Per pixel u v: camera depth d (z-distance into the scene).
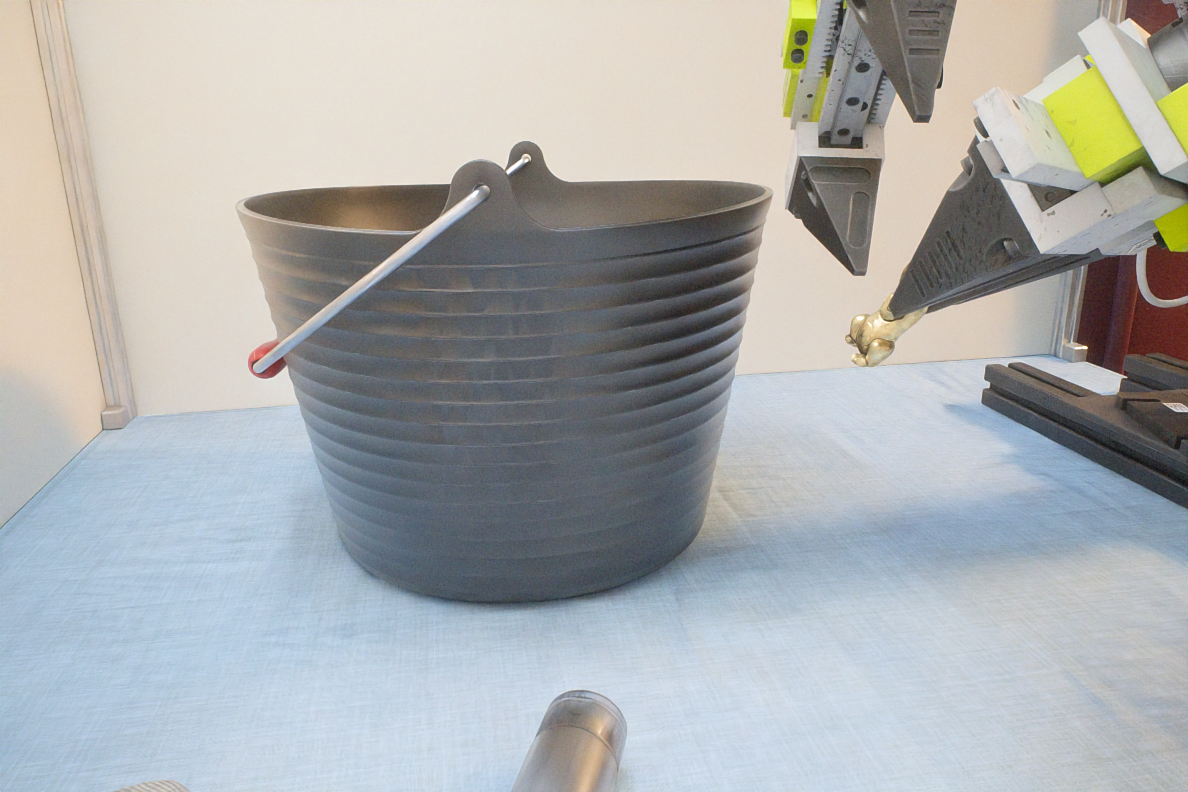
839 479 0.694
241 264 0.849
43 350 0.721
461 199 0.404
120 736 0.416
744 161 0.906
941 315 0.998
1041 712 0.421
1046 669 0.454
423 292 0.427
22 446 0.674
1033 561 0.562
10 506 0.649
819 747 0.401
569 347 0.443
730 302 0.503
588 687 0.446
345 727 0.420
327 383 0.484
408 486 0.486
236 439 0.804
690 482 0.538
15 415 0.667
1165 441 0.628
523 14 0.828
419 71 0.827
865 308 0.978
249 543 0.605
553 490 0.479
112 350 0.832
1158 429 0.638
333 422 0.498
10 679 0.460
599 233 0.420
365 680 0.455
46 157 0.752
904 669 0.456
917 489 0.673
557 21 0.835
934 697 0.434
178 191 0.820
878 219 0.950
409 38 0.817
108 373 0.839
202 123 0.807
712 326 0.493
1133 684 0.440
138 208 0.819
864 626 0.495
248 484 0.704
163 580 0.558
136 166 0.808
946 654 0.468
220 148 0.816
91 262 0.811
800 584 0.540
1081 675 0.448
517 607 0.520
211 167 0.819
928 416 0.833
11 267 0.677
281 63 0.804
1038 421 0.782
